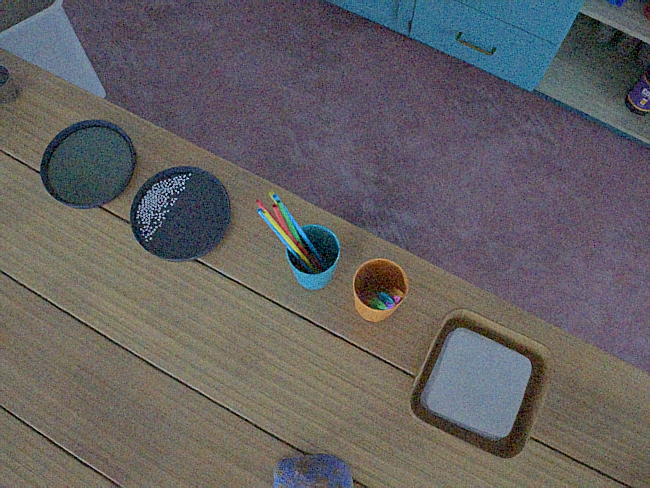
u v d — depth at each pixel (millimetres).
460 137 2008
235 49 2123
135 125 966
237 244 897
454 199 1929
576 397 822
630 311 1805
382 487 781
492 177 1958
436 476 786
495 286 1830
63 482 776
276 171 1957
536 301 1815
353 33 2151
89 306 861
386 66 2103
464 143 2000
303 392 823
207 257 889
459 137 2008
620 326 1789
